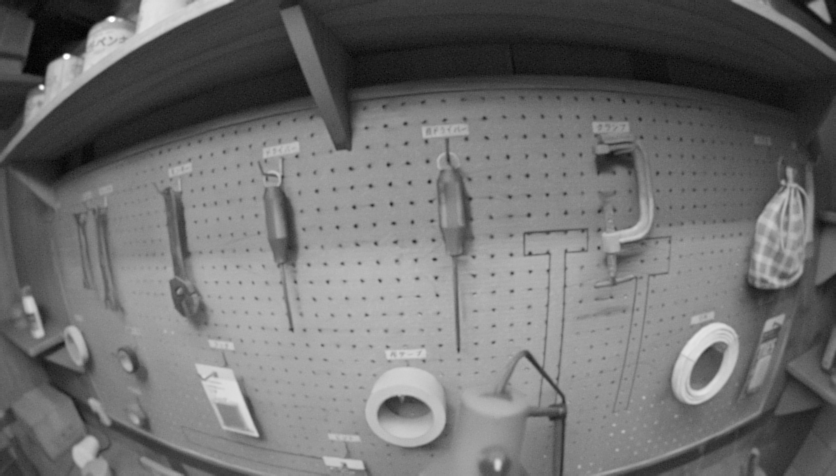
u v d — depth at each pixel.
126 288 0.498
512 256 0.427
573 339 0.439
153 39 0.234
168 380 0.525
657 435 0.459
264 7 0.250
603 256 0.417
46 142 0.357
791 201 0.294
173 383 0.525
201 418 0.533
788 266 0.305
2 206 0.547
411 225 0.431
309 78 0.322
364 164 0.423
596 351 0.440
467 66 0.424
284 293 0.421
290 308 0.428
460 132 0.407
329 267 0.449
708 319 0.416
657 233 0.404
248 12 0.251
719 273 0.403
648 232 0.370
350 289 0.452
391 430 0.422
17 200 0.568
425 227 0.430
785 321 0.400
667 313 0.421
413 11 0.308
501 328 0.444
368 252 0.441
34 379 0.604
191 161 0.442
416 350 0.459
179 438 0.560
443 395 0.431
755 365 0.386
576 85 0.378
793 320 0.429
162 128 0.474
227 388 0.463
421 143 0.413
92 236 0.491
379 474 0.511
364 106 0.411
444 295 0.443
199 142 0.438
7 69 0.332
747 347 0.417
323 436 0.504
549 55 0.411
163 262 0.477
